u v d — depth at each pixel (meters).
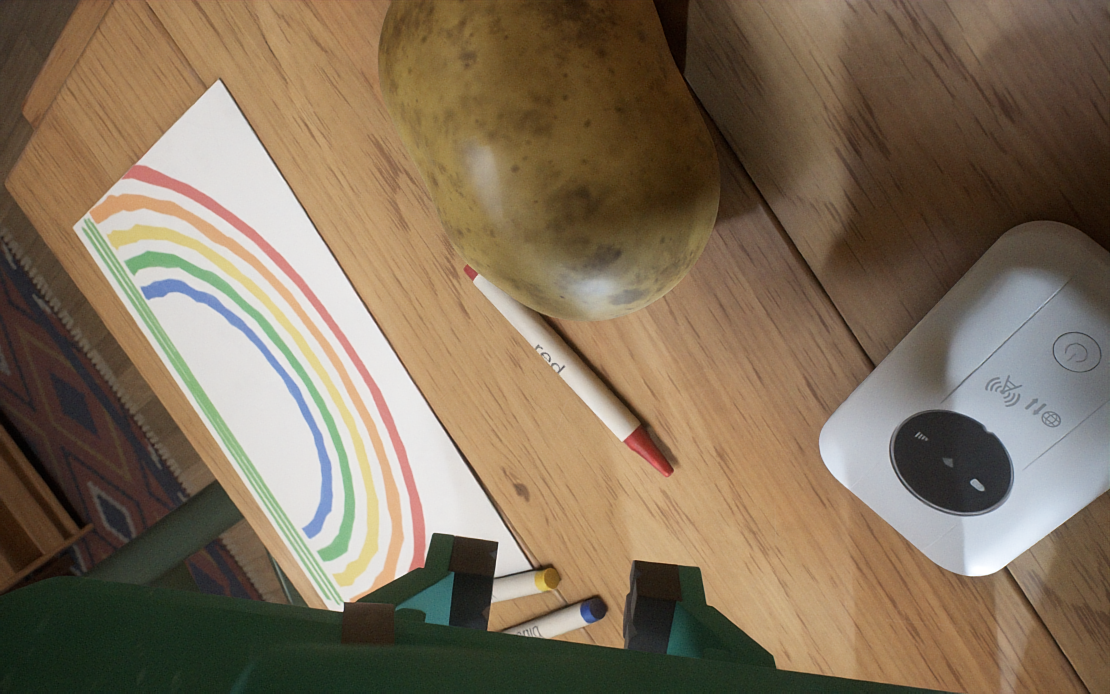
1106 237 0.262
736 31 0.290
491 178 0.257
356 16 0.362
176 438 2.166
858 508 0.339
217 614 0.201
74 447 2.431
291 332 0.460
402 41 0.265
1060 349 0.267
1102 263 0.256
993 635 0.332
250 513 0.551
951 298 0.279
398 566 0.495
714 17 0.292
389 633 0.199
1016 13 0.251
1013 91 0.259
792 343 0.325
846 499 0.340
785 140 0.297
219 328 0.489
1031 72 0.254
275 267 0.446
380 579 0.509
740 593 0.384
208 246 0.466
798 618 0.374
